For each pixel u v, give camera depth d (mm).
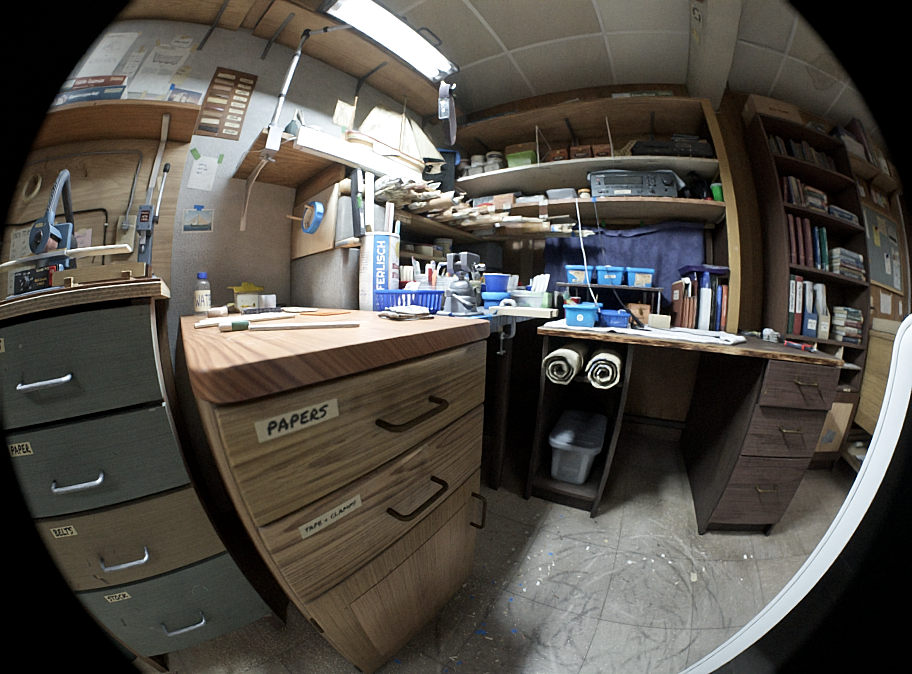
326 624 206
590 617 432
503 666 322
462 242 1554
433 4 727
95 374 142
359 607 258
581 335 811
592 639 357
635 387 1420
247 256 805
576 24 769
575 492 906
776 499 408
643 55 840
